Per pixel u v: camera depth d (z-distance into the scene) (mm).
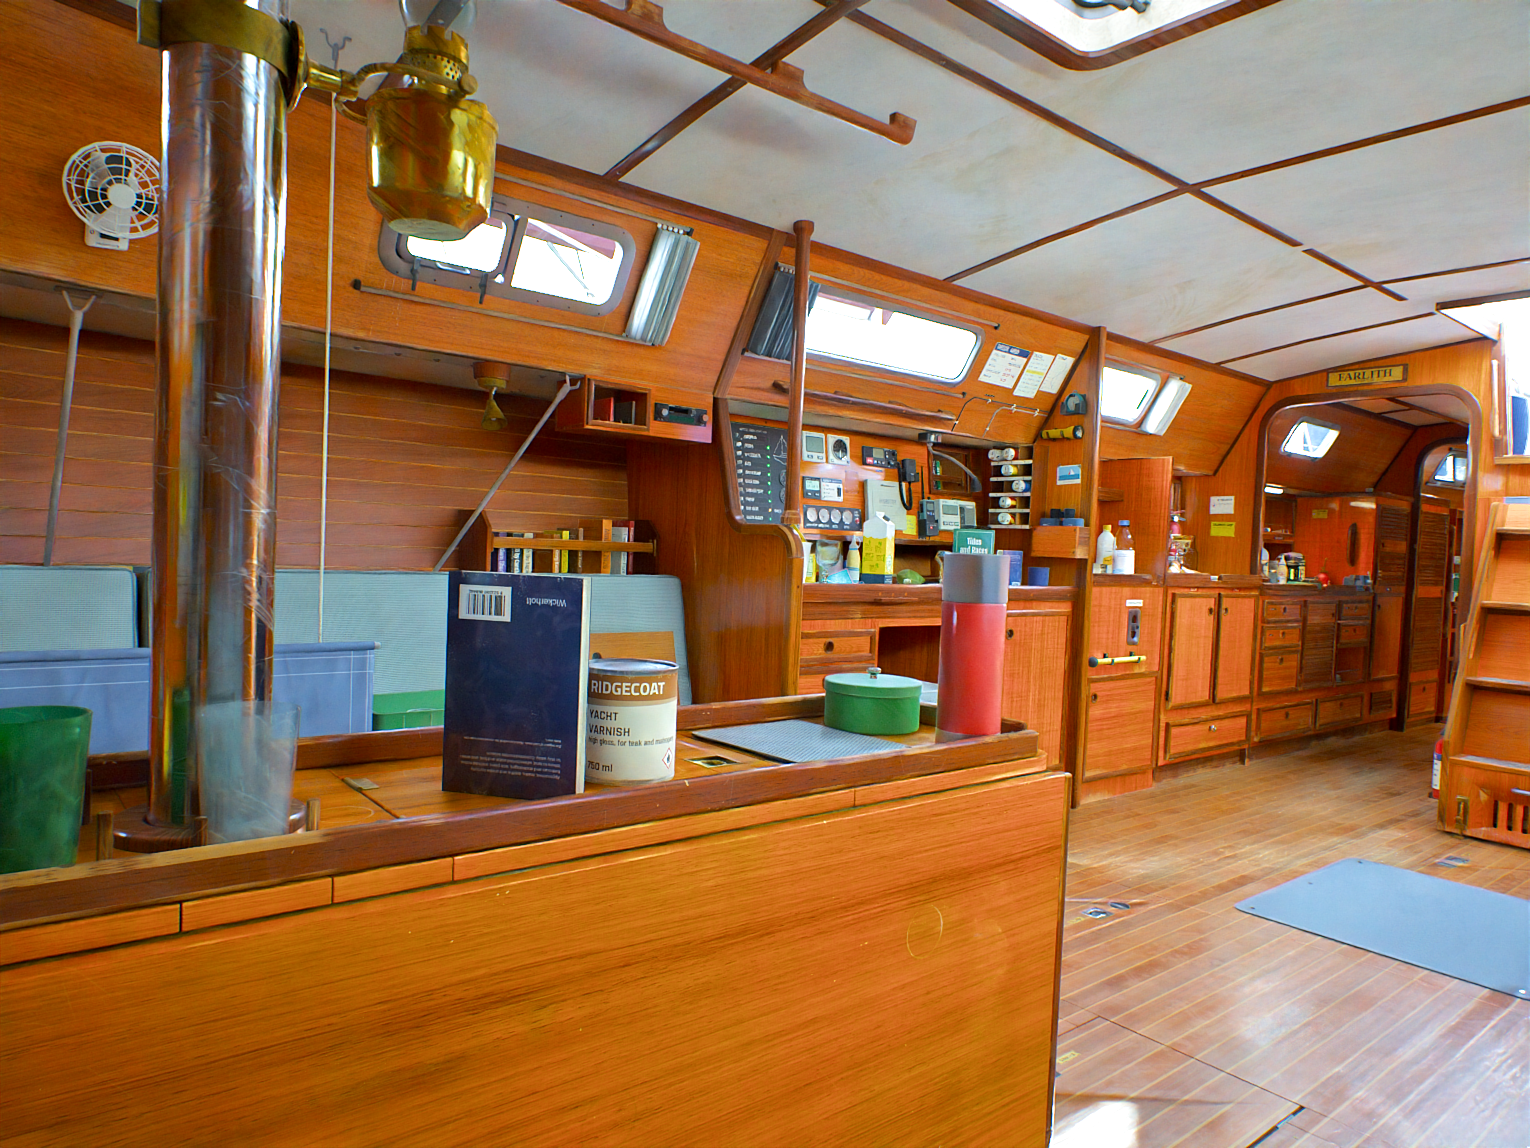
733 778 955
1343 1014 2179
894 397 3439
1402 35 1823
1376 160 2383
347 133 2080
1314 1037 2067
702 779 934
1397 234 2900
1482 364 4106
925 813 1102
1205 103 2126
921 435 3701
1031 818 1229
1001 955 1205
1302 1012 2180
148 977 633
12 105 1699
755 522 3411
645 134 2254
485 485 3089
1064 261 3127
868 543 3587
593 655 2906
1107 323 3770
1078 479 3855
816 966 1008
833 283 3011
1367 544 5714
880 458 3811
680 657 3123
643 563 3318
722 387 2998
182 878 661
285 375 2710
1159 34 1833
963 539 3682
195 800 786
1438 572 6324
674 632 3120
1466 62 1909
